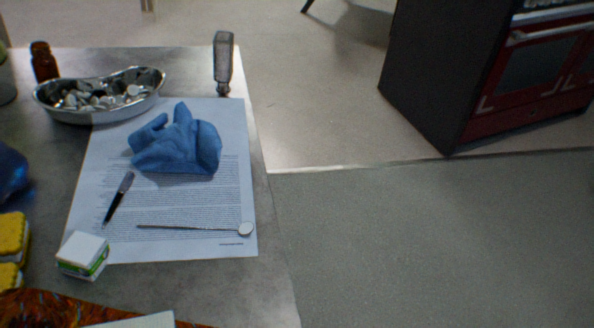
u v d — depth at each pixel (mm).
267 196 858
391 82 2522
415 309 1679
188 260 742
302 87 2604
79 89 971
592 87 2511
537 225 2040
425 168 2229
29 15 2843
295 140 2274
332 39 3030
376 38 3103
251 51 2819
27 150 876
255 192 862
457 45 2046
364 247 1854
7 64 1061
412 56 2323
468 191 2147
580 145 2492
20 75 1037
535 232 2009
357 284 1728
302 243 1836
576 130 2588
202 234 780
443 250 1885
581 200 2184
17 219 705
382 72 2571
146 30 2863
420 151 2315
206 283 716
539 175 2281
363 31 3154
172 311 672
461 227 1984
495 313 1703
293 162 2161
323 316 1621
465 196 2121
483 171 2258
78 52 1125
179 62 1141
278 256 766
